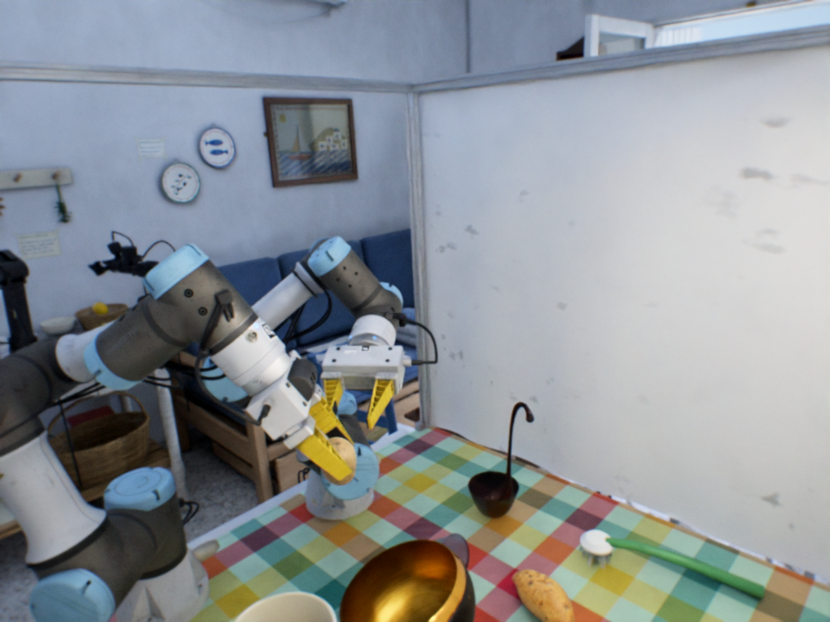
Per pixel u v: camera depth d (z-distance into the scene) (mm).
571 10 3627
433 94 1111
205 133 2909
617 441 1023
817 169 725
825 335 767
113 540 689
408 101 1131
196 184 2927
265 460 2463
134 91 2657
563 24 3684
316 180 3440
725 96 779
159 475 813
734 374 858
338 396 722
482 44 4131
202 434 3205
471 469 1164
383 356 748
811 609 794
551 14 3723
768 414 838
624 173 893
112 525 704
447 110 1101
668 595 829
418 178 1174
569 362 1049
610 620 791
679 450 953
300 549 957
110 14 2533
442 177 1149
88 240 2628
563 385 1071
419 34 3855
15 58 2319
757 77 748
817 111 711
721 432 893
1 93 2307
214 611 838
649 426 979
